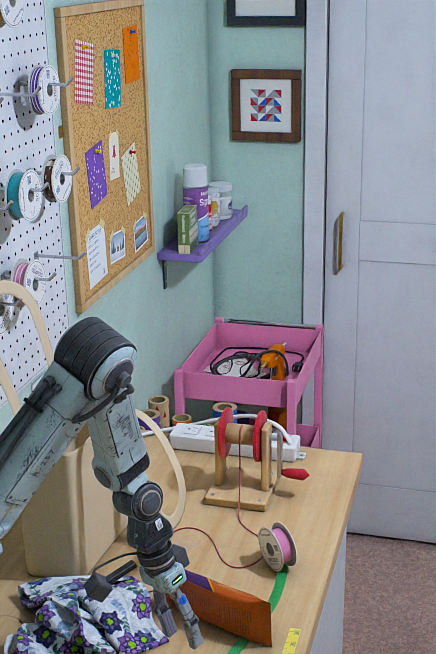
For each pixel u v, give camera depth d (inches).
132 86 86.14
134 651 52.78
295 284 116.37
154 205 95.56
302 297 116.71
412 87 105.31
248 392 98.83
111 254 84.41
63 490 56.72
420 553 122.90
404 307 114.29
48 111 64.98
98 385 37.05
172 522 58.47
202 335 115.90
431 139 106.71
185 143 103.65
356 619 110.94
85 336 37.22
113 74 81.51
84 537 58.99
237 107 109.94
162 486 69.96
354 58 105.72
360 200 111.13
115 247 85.20
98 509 60.57
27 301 59.83
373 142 108.52
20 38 64.74
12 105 64.44
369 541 125.70
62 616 52.98
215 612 54.19
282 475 71.09
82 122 76.27
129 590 55.81
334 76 106.96
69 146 74.01
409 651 105.58
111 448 41.98
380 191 110.24
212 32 108.47
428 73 104.35
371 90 106.58
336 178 110.91
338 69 106.58
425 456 120.28
